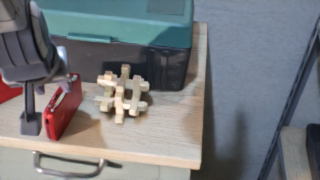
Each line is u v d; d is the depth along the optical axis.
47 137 0.730
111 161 0.776
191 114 0.807
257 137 1.337
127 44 0.764
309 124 1.192
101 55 0.786
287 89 1.189
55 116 0.686
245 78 1.173
